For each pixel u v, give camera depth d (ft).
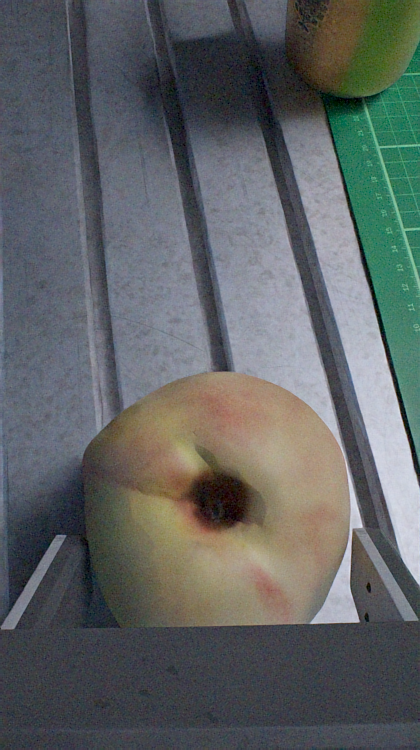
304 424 0.534
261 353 0.803
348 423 0.807
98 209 0.947
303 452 0.509
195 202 0.958
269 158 1.001
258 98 1.060
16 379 0.779
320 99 1.007
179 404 0.529
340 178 0.935
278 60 1.046
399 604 0.422
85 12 1.089
